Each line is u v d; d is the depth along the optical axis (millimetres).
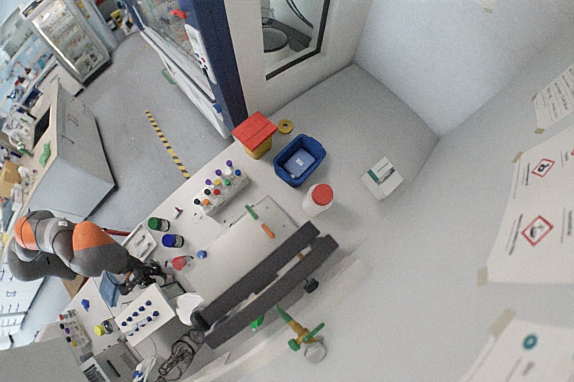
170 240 641
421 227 434
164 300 505
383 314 286
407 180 827
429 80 736
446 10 417
